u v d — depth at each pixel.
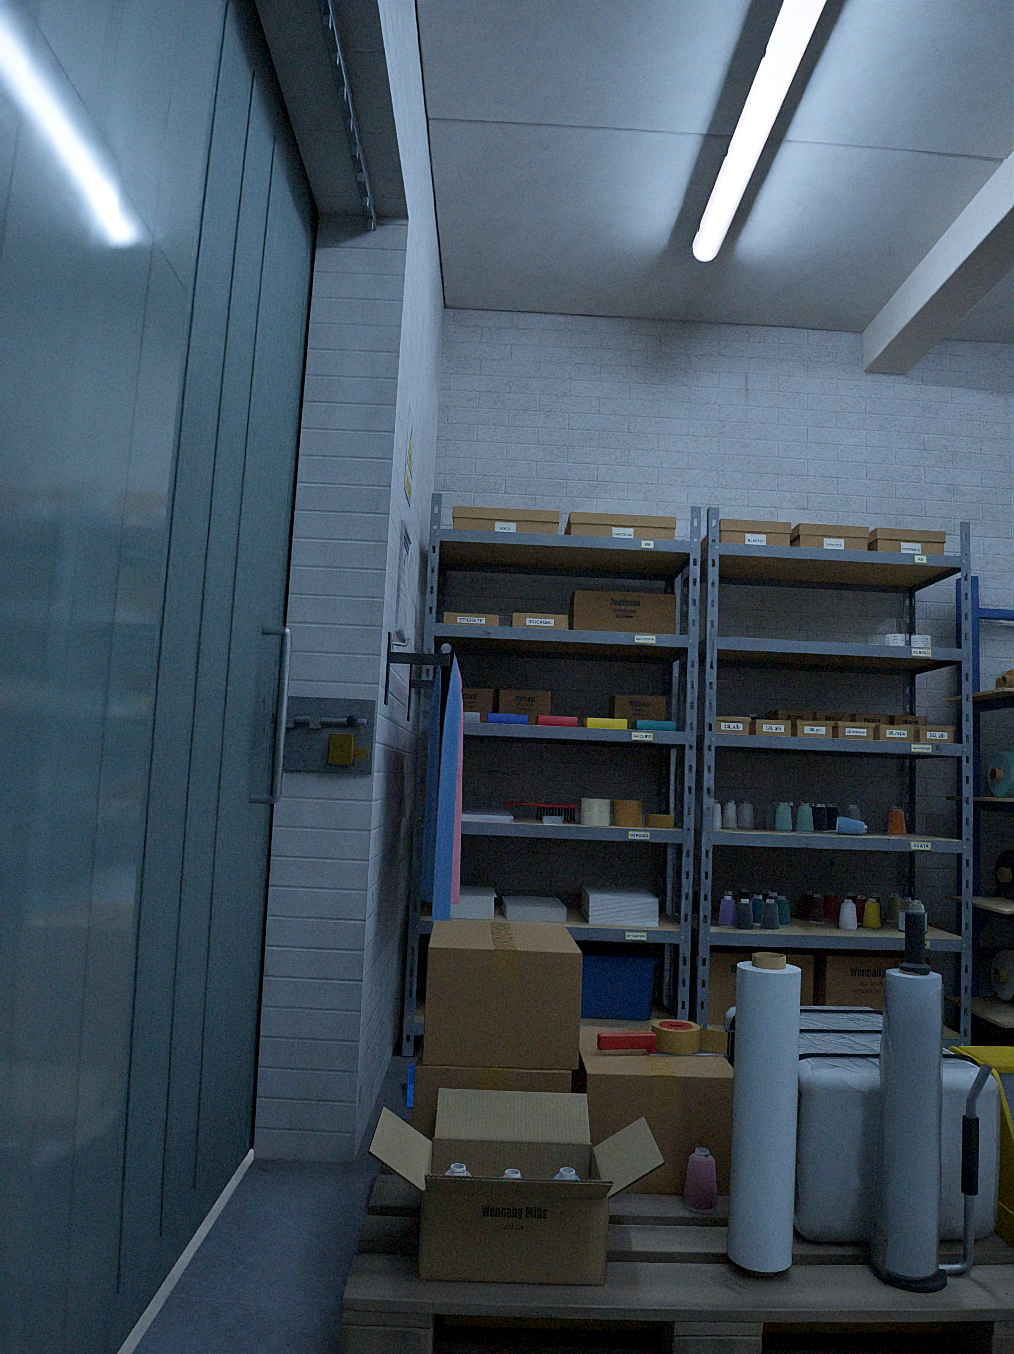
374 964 2.562
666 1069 1.915
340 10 1.819
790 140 2.858
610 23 2.419
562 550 3.567
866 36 2.405
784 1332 1.552
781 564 3.623
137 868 1.476
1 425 1.007
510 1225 1.497
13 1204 1.093
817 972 3.440
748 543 3.477
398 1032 3.414
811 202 3.152
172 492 1.558
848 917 3.397
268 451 2.184
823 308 3.861
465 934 2.068
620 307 3.949
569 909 3.690
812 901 3.584
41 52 1.018
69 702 1.211
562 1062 1.887
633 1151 1.617
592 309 3.978
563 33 2.462
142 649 1.460
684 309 3.937
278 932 2.329
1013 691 3.333
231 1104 2.095
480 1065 1.879
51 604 1.138
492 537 3.388
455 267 3.690
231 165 1.767
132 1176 1.488
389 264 2.520
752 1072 1.558
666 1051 2.020
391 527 2.504
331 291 2.509
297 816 2.360
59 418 1.141
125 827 1.420
